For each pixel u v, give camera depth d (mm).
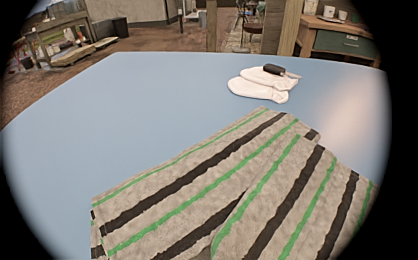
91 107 440
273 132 308
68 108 445
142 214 209
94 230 200
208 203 217
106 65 692
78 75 633
